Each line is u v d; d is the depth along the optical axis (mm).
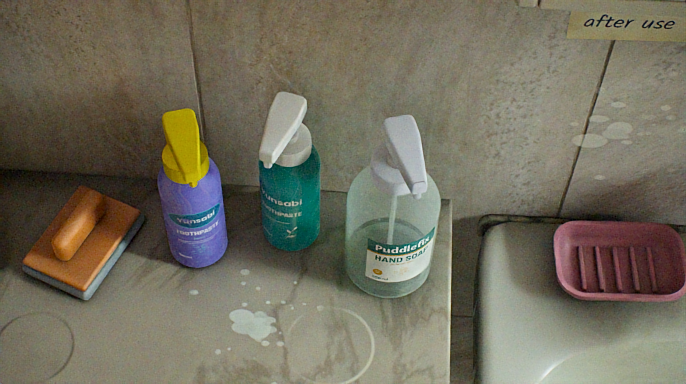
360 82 859
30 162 976
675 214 972
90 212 907
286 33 820
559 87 847
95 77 876
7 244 937
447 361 884
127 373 872
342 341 892
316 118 898
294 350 886
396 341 892
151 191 971
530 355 910
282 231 912
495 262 960
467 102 869
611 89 845
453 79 848
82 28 831
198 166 784
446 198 976
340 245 943
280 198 873
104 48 847
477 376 911
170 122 805
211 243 902
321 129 909
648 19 781
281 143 798
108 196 946
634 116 869
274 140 798
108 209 937
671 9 572
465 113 880
